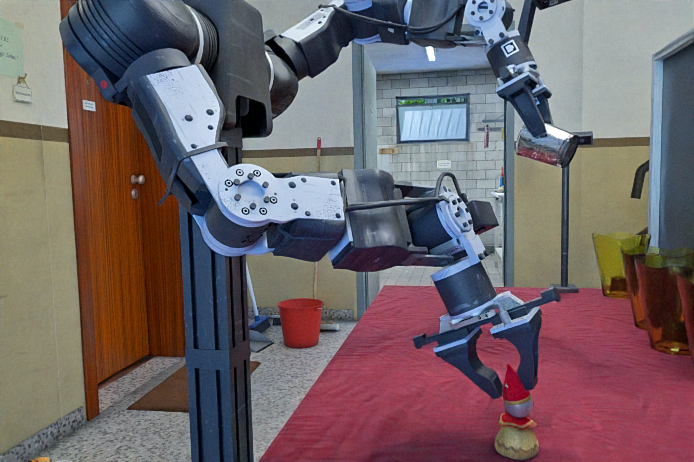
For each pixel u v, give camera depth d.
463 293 0.585
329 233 0.516
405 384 0.813
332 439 0.645
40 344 2.181
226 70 0.638
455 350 0.607
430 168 7.657
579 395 0.758
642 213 3.684
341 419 0.698
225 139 0.693
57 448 2.200
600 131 3.687
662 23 3.561
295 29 0.874
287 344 3.477
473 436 0.645
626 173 3.681
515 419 0.597
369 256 0.553
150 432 2.324
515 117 3.779
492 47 0.785
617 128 3.666
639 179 2.515
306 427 0.678
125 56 0.529
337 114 4.003
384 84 7.671
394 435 0.651
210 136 0.509
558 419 0.685
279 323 4.025
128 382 2.920
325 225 0.512
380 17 0.874
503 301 0.587
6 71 2.019
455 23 0.824
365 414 0.712
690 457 0.586
